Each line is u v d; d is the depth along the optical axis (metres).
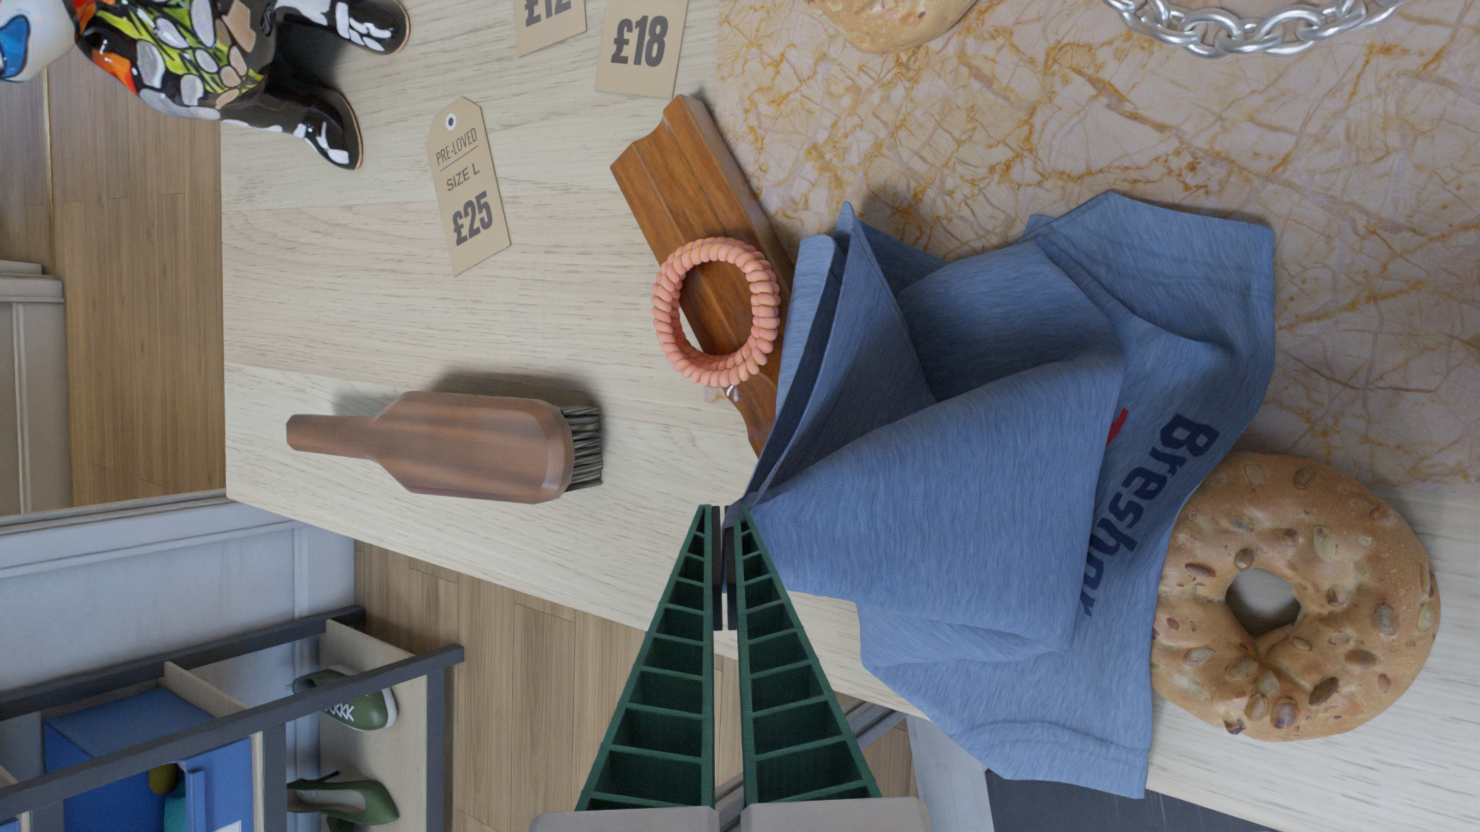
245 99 0.506
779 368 0.373
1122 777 0.301
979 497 0.257
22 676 1.713
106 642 1.820
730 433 0.407
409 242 0.534
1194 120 0.290
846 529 0.237
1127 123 0.301
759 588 0.188
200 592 1.956
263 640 2.010
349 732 2.099
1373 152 0.263
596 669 1.761
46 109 3.147
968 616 0.266
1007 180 0.326
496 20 0.479
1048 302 0.298
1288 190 0.276
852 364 0.283
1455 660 0.261
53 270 3.202
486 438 0.442
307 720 2.168
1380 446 0.267
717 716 1.595
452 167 0.505
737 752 1.574
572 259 0.457
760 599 0.189
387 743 2.012
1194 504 0.273
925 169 0.344
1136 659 0.280
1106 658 0.290
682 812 0.126
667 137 0.399
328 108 0.546
